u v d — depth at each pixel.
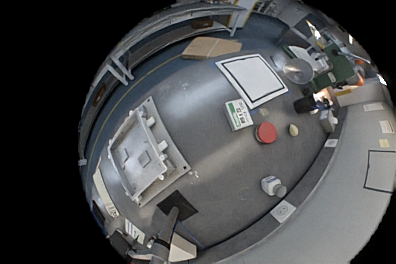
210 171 0.326
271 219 0.318
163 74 0.897
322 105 0.488
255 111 0.368
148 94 0.244
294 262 0.114
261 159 0.378
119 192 0.188
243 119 0.307
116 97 0.591
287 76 0.423
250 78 0.350
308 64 0.319
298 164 0.441
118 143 0.186
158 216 0.257
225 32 1.109
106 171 0.157
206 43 0.942
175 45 0.860
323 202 0.252
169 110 0.279
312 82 0.466
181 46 0.905
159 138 0.263
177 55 0.917
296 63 0.370
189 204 0.296
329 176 0.326
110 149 0.151
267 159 0.386
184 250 0.211
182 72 0.281
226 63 0.322
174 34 0.651
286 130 0.413
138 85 0.765
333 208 0.195
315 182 0.332
